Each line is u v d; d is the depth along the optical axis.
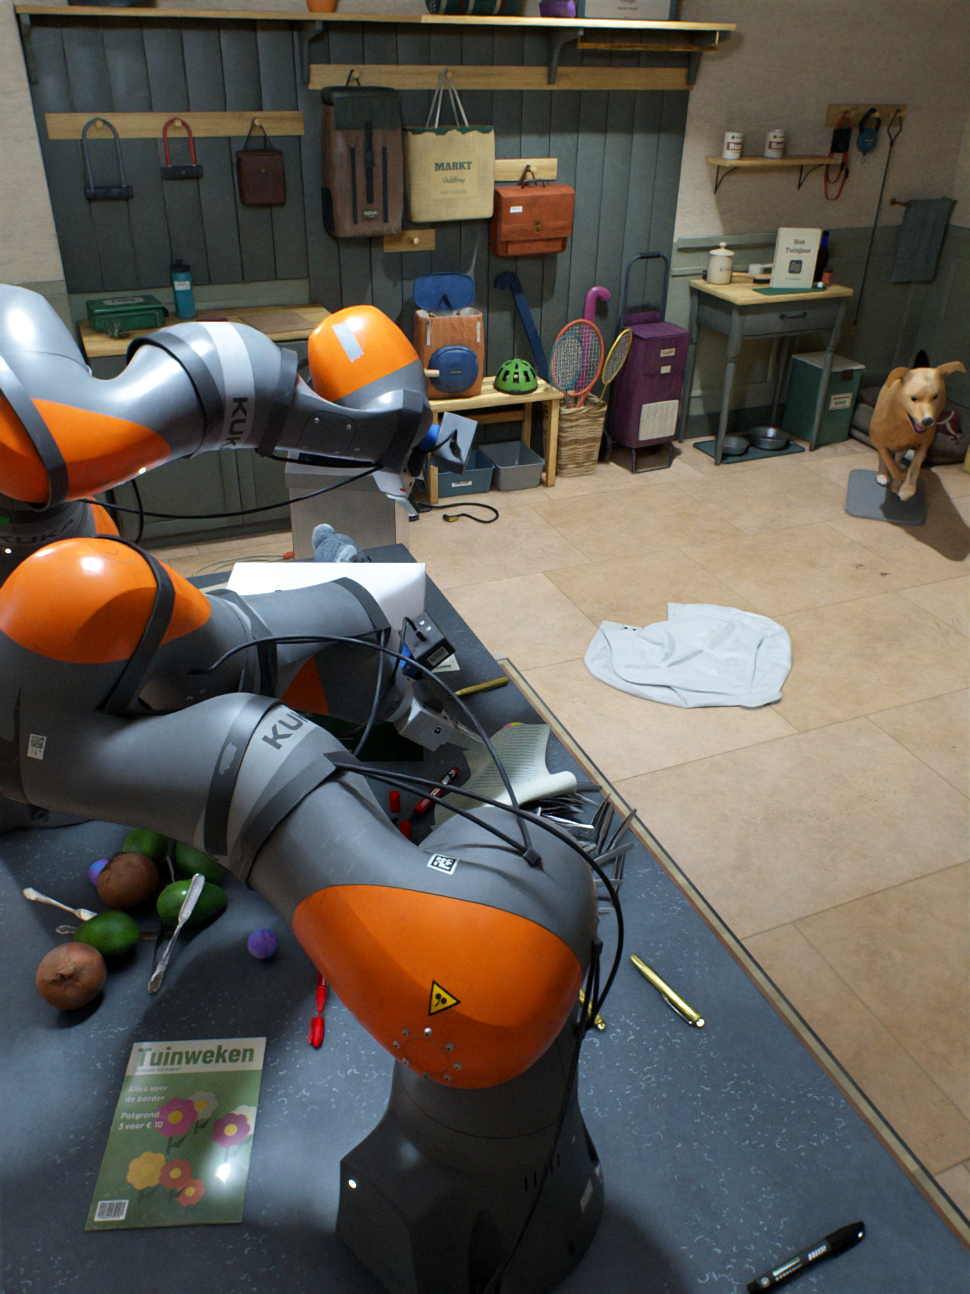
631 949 1.274
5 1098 1.079
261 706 0.812
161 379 1.013
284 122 3.716
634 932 1.298
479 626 3.497
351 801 0.779
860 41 4.471
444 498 4.436
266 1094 1.091
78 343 3.830
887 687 3.222
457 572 3.839
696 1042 1.158
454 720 1.387
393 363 1.163
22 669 0.784
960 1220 1.766
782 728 3.020
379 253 4.087
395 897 0.734
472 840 0.790
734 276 4.644
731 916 2.373
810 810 2.704
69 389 0.955
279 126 3.716
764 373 5.155
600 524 4.237
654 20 3.949
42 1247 0.949
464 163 3.926
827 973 2.234
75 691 0.797
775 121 4.500
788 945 2.301
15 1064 1.115
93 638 0.791
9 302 0.957
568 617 3.563
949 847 2.590
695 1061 1.137
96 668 0.800
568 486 4.582
